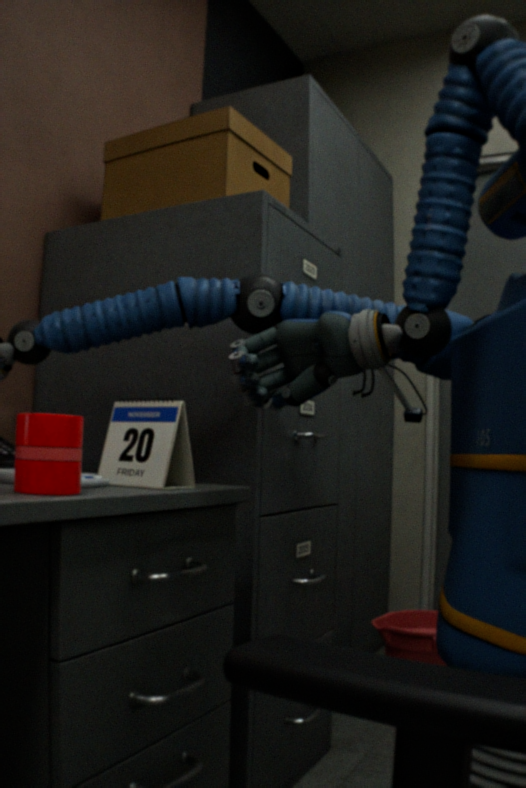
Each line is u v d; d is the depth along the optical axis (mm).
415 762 332
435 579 2691
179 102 2166
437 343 907
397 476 2732
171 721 922
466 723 298
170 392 1401
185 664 958
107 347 1495
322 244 1606
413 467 2703
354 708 335
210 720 1015
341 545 2169
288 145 2021
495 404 911
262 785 1299
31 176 1589
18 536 776
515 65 783
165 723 908
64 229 1599
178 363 1397
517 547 802
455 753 320
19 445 760
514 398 846
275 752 1353
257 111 2087
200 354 1372
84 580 775
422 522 2664
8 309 1533
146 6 1993
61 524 746
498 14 2588
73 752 741
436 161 888
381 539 2555
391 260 2725
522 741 281
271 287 1147
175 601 940
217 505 1052
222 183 1472
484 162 2665
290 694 359
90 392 1509
